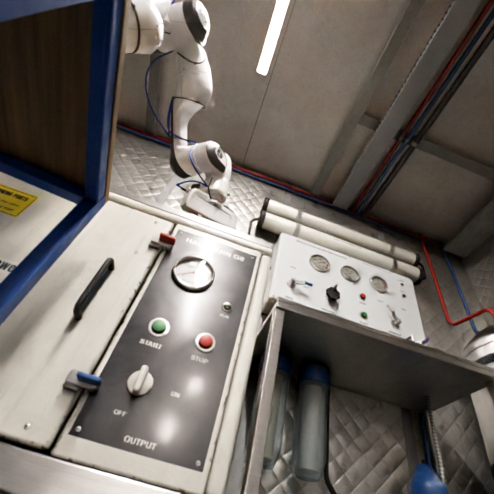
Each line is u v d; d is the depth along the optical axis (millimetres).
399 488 1031
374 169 1903
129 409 488
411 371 1037
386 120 1594
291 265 1397
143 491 428
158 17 678
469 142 1700
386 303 1422
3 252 593
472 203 1941
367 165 1775
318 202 1996
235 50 1593
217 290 687
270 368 790
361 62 1536
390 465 1073
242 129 1873
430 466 986
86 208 550
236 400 547
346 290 1399
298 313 922
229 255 764
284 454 998
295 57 1570
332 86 1632
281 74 1634
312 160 1932
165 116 1895
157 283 653
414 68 1420
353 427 1124
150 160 1780
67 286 588
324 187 2044
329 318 940
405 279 1577
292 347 1054
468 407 1329
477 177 1824
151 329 585
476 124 1633
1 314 401
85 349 526
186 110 1046
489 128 1634
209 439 494
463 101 1572
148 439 470
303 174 2007
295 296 1287
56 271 601
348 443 1081
